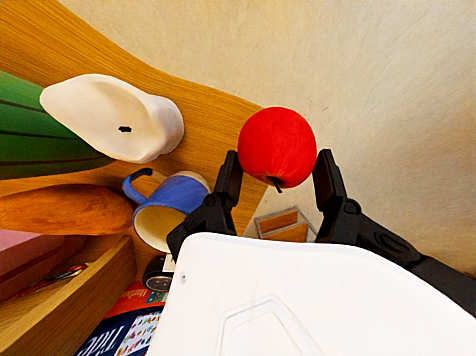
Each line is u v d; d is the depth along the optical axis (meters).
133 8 0.539
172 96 0.134
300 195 1.176
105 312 0.233
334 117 0.866
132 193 0.101
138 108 0.082
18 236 0.147
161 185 0.130
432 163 1.210
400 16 0.677
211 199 0.083
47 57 0.115
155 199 0.101
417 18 0.696
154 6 0.538
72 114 0.076
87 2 0.538
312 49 0.656
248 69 0.674
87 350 0.245
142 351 0.249
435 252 2.241
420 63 0.786
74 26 0.108
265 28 0.593
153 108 0.081
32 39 0.112
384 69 0.761
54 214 0.119
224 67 0.655
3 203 0.114
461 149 1.156
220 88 0.713
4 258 0.147
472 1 0.719
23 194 0.117
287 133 0.067
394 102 0.867
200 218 0.082
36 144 0.085
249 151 0.077
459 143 1.121
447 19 0.725
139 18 0.547
